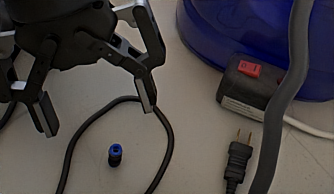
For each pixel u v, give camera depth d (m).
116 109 0.530
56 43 0.418
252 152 0.539
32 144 0.488
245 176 0.522
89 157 0.494
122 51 0.438
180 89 0.561
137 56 0.461
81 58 0.434
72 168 0.484
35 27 0.418
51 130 0.452
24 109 0.506
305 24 0.391
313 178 0.539
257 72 0.516
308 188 0.531
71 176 0.480
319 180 0.539
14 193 0.459
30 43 0.422
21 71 0.528
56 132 0.462
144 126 0.526
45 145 0.490
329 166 0.551
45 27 0.419
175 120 0.539
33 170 0.474
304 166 0.544
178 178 0.503
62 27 0.422
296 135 0.563
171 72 0.571
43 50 0.417
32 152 0.484
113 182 0.486
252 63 0.523
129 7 0.432
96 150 0.500
